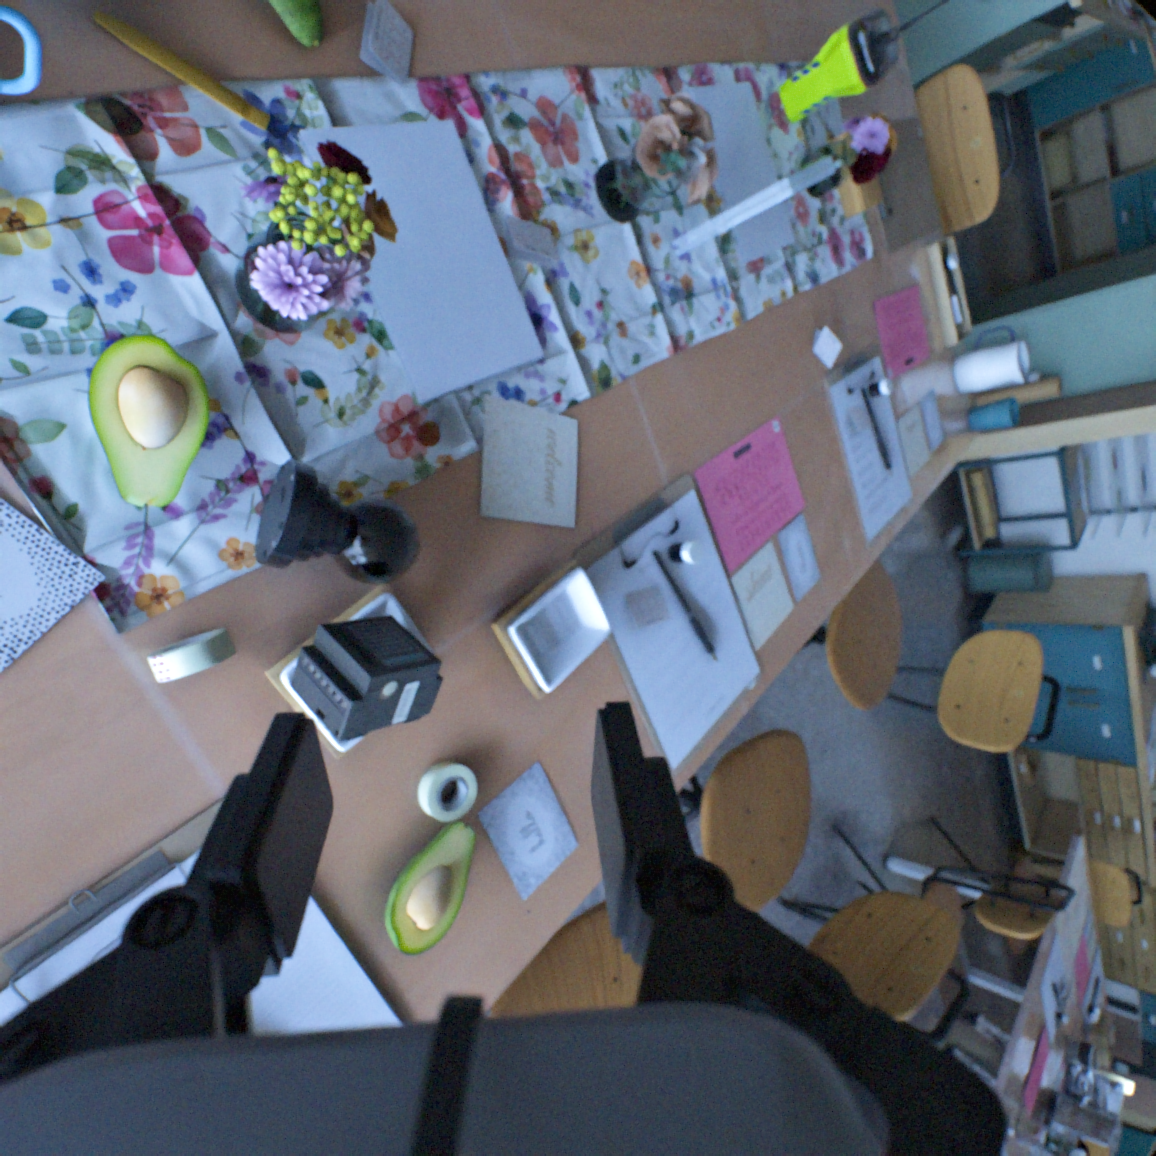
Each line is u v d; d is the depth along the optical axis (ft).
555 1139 0.200
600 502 2.488
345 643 1.521
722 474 2.984
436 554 2.031
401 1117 0.204
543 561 2.306
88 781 1.448
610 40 2.552
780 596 3.296
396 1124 0.202
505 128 2.209
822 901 8.398
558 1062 0.220
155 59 1.524
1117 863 12.046
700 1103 0.211
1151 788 11.040
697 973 0.293
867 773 9.240
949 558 11.377
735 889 4.408
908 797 10.172
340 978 1.798
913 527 10.359
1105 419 8.327
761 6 3.269
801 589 3.425
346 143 1.824
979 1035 12.377
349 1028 0.237
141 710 1.517
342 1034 0.231
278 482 1.625
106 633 1.474
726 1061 0.222
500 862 2.175
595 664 2.464
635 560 2.564
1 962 1.335
